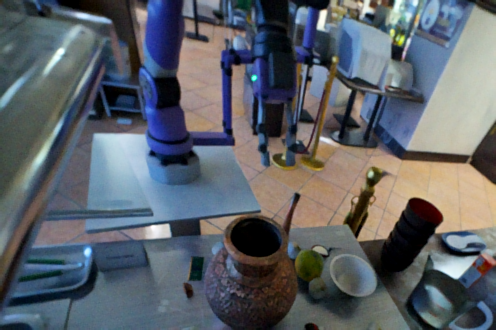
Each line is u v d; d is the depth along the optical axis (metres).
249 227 0.448
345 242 0.775
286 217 0.507
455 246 0.999
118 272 0.530
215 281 0.426
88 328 0.448
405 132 3.527
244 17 4.577
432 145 3.707
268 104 2.848
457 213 3.013
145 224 0.594
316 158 2.959
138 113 2.696
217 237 0.661
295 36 2.863
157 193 0.666
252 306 0.415
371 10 7.970
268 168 2.623
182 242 0.622
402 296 0.772
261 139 0.385
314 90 4.595
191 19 6.207
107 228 0.559
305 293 0.614
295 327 0.548
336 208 2.455
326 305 0.606
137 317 0.481
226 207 0.697
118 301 0.492
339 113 4.346
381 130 3.974
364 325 0.596
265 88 0.349
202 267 0.587
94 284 0.501
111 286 0.507
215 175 0.780
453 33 2.785
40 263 0.486
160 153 0.652
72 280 0.495
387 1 7.629
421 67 3.209
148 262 0.563
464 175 3.892
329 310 0.599
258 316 0.423
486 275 0.949
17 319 0.424
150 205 0.632
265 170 2.584
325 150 3.245
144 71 0.555
